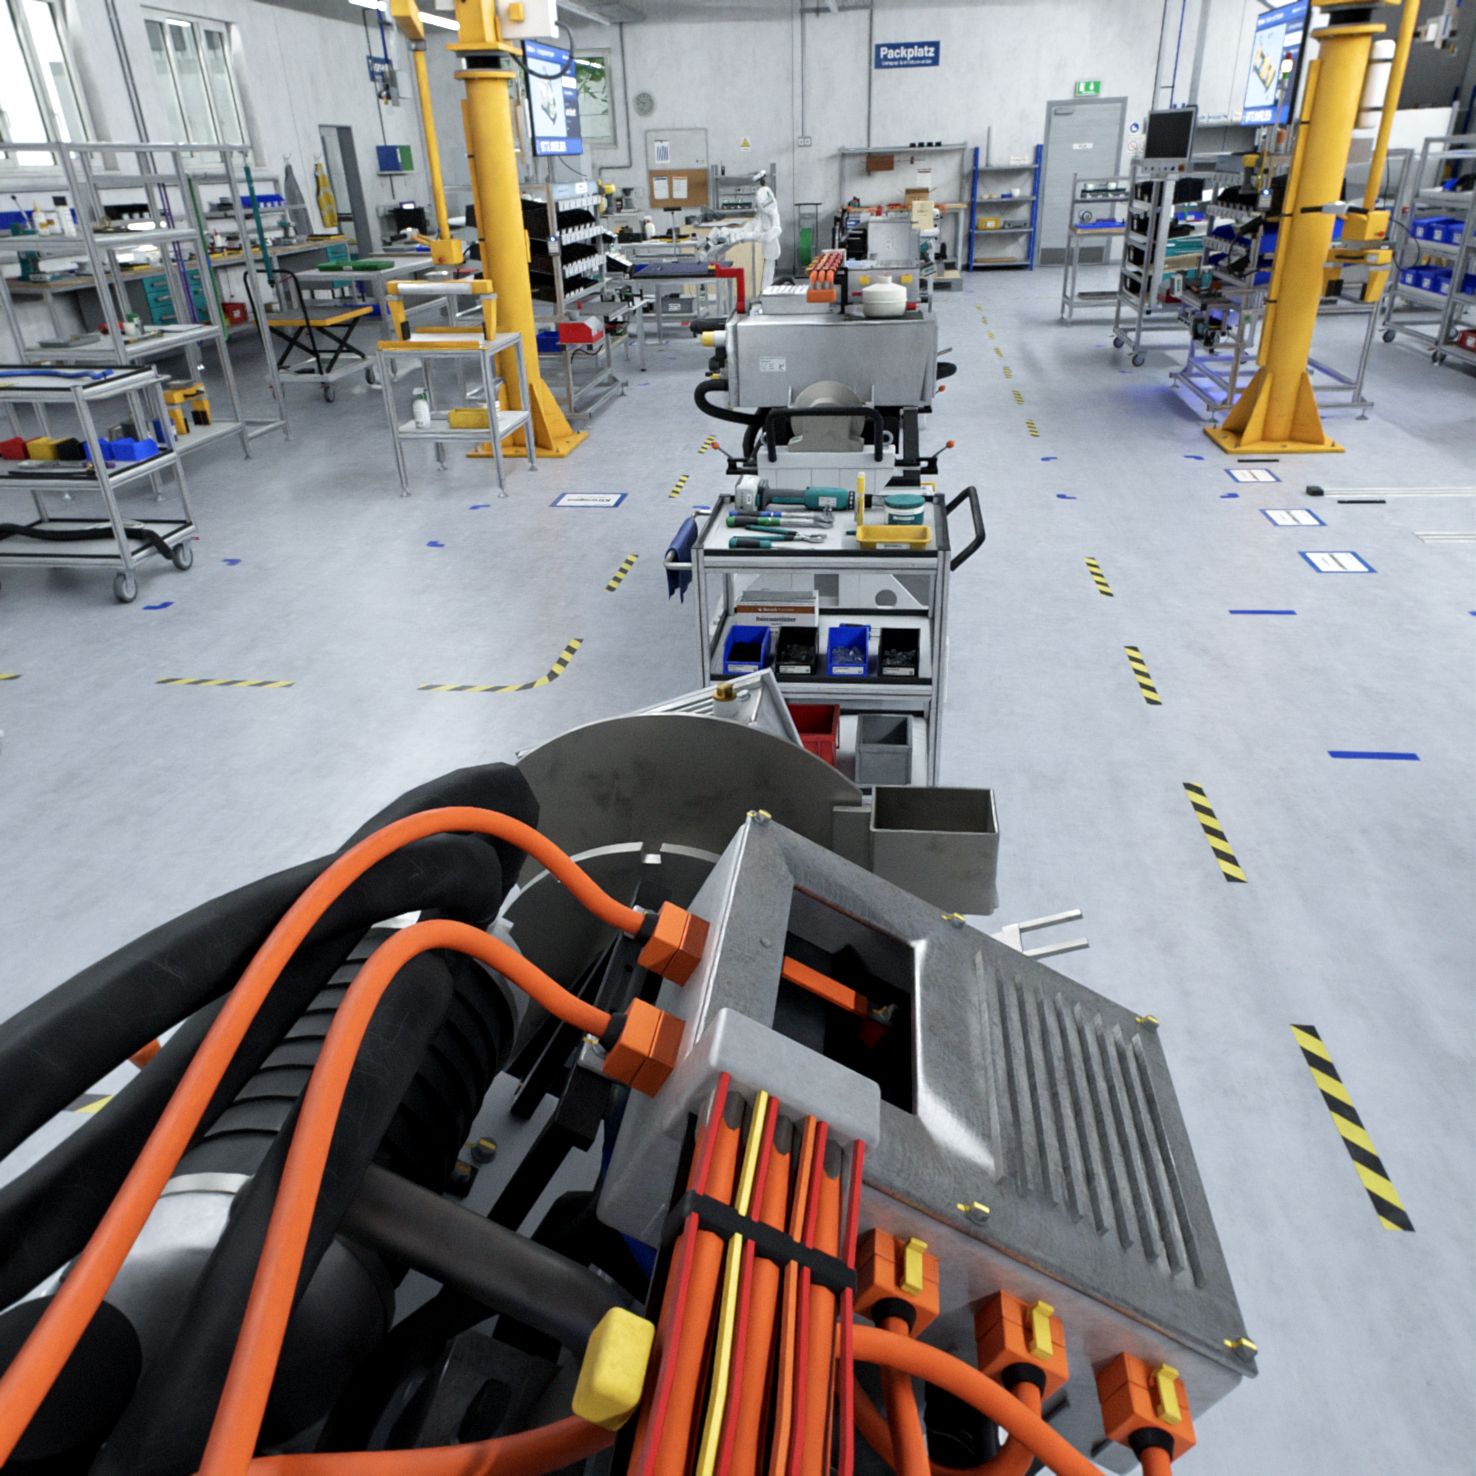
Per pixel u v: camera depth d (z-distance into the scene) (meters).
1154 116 8.481
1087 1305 0.651
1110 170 16.840
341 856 0.655
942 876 1.202
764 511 3.080
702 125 17.191
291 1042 0.811
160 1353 0.549
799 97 16.887
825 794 1.237
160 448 5.443
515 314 7.342
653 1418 0.397
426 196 17.979
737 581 4.423
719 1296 0.460
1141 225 9.921
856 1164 0.537
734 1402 0.414
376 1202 0.629
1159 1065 0.865
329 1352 0.668
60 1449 0.557
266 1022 0.659
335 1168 0.579
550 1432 0.453
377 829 0.757
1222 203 8.147
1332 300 12.533
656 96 17.098
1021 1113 0.722
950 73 16.543
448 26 17.033
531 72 7.024
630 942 0.879
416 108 17.556
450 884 0.715
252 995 0.574
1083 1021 0.846
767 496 3.136
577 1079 0.748
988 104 16.655
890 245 7.820
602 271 8.957
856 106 16.853
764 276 10.412
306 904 0.621
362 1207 0.626
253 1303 0.433
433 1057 0.836
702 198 17.608
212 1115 0.626
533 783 1.274
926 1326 0.623
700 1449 0.399
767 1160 0.514
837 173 17.259
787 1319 0.455
